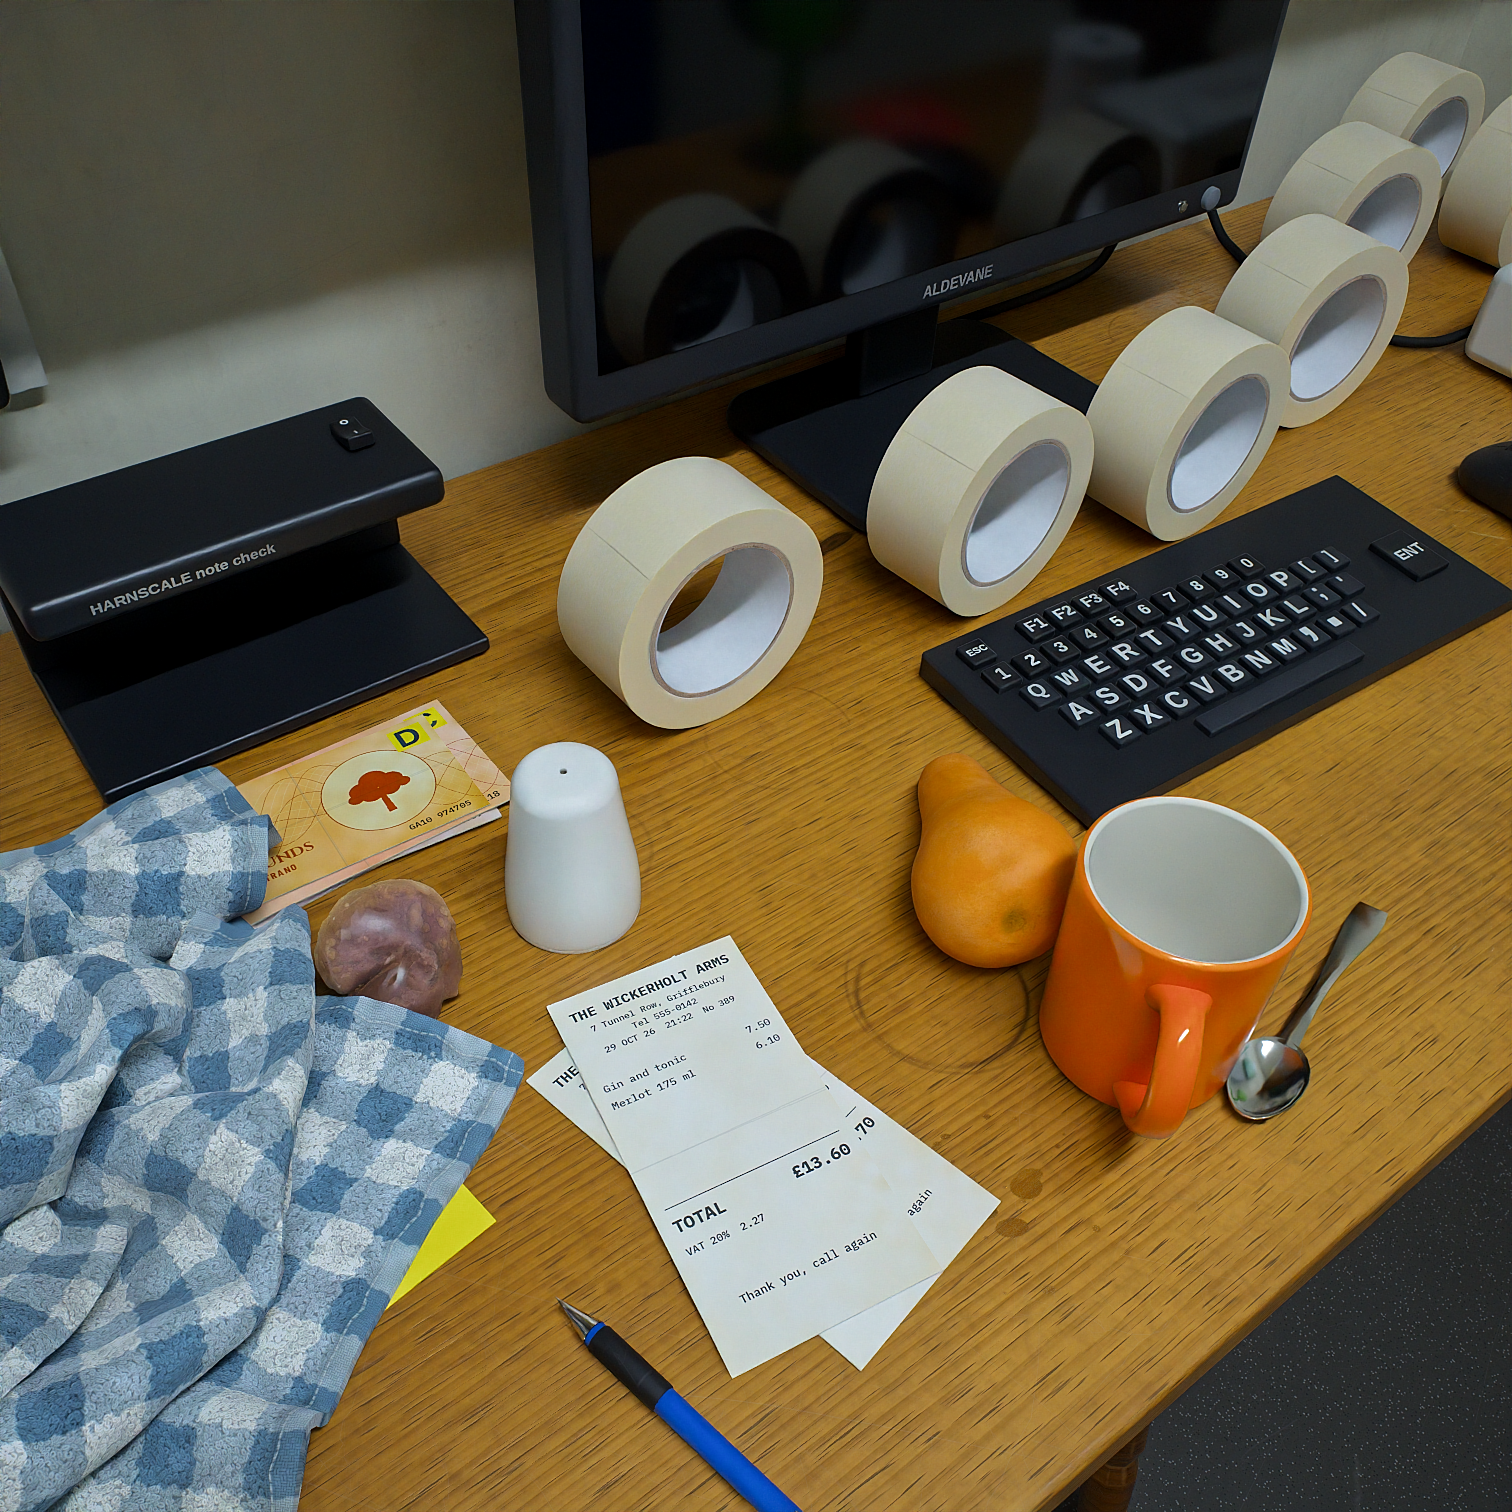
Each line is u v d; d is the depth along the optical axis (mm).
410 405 787
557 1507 426
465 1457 435
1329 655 702
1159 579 743
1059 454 711
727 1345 458
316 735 660
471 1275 476
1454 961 588
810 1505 429
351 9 645
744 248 691
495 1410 445
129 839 595
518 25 589
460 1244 483
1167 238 1081
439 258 745
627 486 618
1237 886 525
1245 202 1154
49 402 666
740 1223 489
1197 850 528
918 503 678
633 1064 533
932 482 671
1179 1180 511
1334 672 697
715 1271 476
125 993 469
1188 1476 1142
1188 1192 508
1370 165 918
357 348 746
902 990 567
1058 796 639
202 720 648
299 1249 474
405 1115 513
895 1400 452
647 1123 515
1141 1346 467
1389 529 786
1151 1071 460
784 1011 558
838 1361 460
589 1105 522
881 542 709
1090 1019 506
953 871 539
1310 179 939
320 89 657
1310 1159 519
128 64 603
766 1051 539
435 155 710
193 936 535
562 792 531
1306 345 903
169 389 698
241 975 510
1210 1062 503
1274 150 1136
